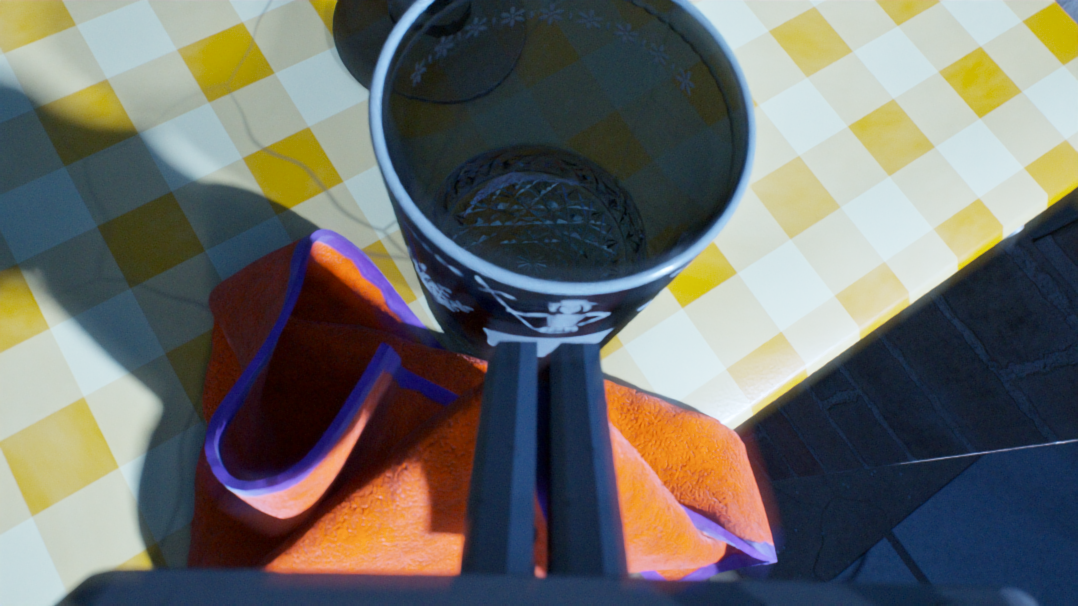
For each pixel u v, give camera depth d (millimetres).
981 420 513
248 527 193
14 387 209
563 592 66
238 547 188
